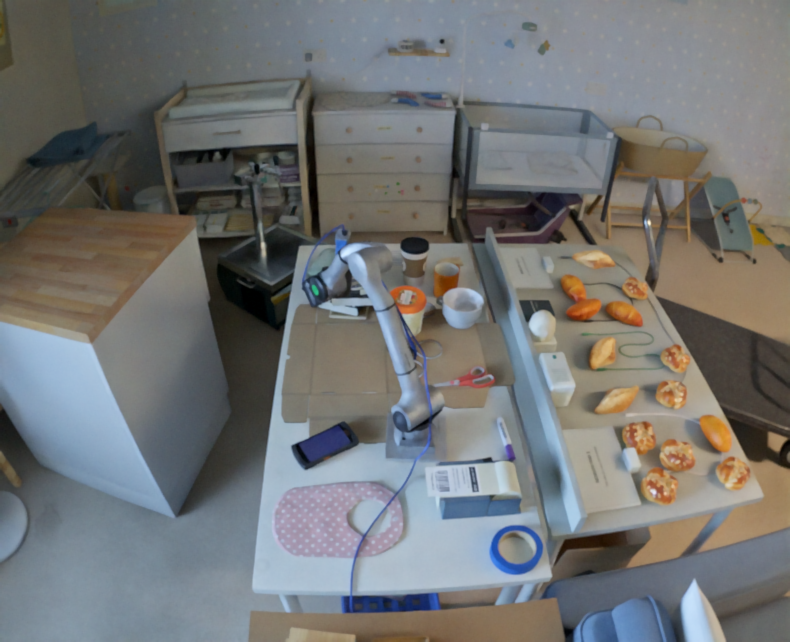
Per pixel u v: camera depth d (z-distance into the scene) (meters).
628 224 3.545
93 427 1.620
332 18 2.959
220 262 2.779
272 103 2.802
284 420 1.360
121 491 1.885
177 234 1.712
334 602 1.678
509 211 3.693
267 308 2.711
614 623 0.877
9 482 1.914
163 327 1.710
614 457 1.262
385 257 1.140
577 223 3.706
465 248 2.013
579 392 1.452
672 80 3.228
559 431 1.257
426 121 3.016
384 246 1.148
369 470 1.252
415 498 1.193
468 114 3.403
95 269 1.554
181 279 1.784
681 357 1.498
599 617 0.897
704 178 3.312
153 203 3.109
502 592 1.175
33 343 1.416
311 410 1.389
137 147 3.372
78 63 2.926
